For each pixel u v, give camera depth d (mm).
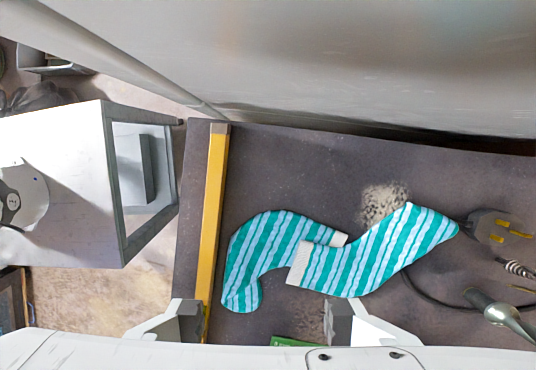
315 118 543
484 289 410
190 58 189
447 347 80
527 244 386
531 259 388
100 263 730
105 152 671
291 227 456
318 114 453
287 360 84
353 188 430
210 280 454
